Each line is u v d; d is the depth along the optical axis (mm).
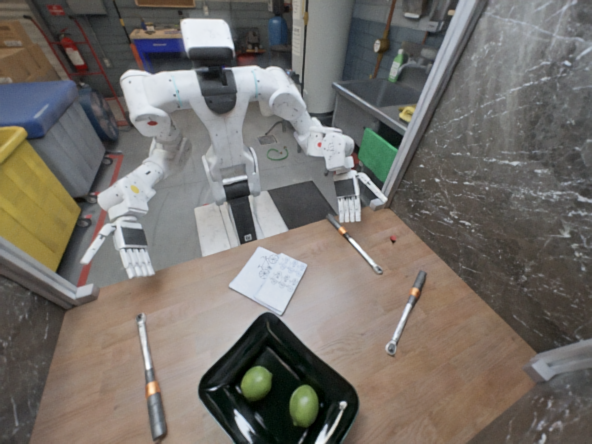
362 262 798
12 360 474
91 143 2066
